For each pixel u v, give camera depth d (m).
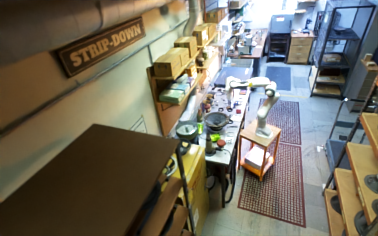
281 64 5.892
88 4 0.806
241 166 3.112
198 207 2.090
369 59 3.473
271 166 3.044
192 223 1.469
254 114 4.124
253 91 4.854
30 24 0.627
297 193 2.656
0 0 0.579
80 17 0.781
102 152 1.015
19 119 0.902
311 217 2.396
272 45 6.297
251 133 2.651
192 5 1.960
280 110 4.131
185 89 1.940
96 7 0.840
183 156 1.913
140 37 1.596
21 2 0.616
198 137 2.314
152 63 1.794
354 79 3.794
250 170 2.880
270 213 2.486
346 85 4.008
